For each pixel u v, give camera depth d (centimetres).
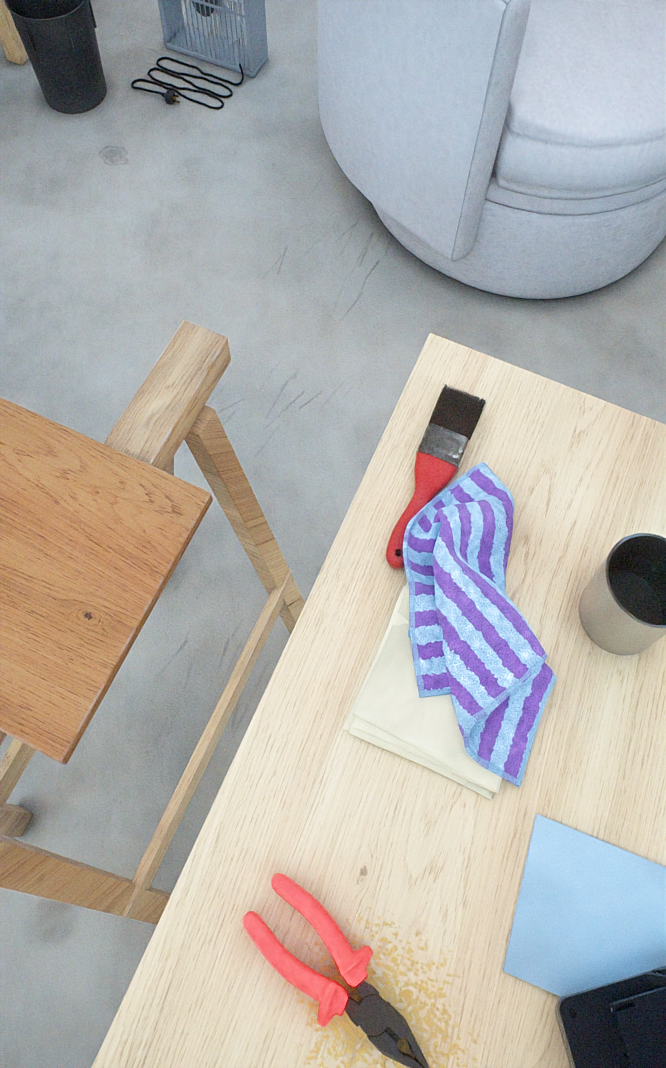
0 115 220.0
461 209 166.6
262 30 224.6
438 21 140.7
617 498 76.9
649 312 193.9
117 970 127.2
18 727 71.4
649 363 186.7
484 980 58.0
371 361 184.7
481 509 71.8
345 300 192.9
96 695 73.0
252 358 184.1
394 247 201.4
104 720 145.3
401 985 57.7
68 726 71.6
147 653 151.3
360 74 163.0
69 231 200.7
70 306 189.6
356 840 62.1
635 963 58.4
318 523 165.0
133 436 88.0
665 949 58.9
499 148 160.9
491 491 75.1
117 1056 55.2
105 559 79.2
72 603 77.0
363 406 178.8
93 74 215.2
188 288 193.3
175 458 171.2
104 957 128.0
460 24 137.9
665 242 204.9
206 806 138.9
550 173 158.8
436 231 175.3
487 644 65.4
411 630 67.7
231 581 158.5
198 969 57.8
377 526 74.7
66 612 76.5
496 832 62.6
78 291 191.8
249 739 65.4
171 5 222.9
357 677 68.0
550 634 70.3
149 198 206.9
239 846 61.6
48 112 221.1
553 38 163.3
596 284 191.6
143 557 79.4
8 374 180.0
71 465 84.0
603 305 194.5
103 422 174.9
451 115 151.0
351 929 59.2
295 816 62.8
